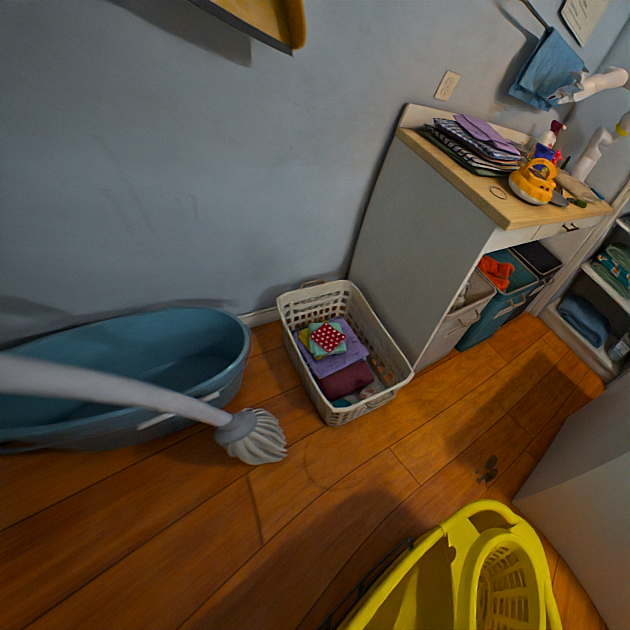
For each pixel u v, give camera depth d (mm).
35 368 324
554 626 534
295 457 810
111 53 487
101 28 475
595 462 798
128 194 586
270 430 740
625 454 702
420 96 928
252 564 668
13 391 330
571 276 1944
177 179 603
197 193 638
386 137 964
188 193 628
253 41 540
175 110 542
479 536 560
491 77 1074
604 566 845
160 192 604
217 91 553
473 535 558
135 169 567
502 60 1034
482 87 1088
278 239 897
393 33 692
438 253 935
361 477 860
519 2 871
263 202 767
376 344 1170
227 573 655
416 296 1037
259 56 556
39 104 494
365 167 993
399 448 1013
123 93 510
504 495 1042
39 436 590
